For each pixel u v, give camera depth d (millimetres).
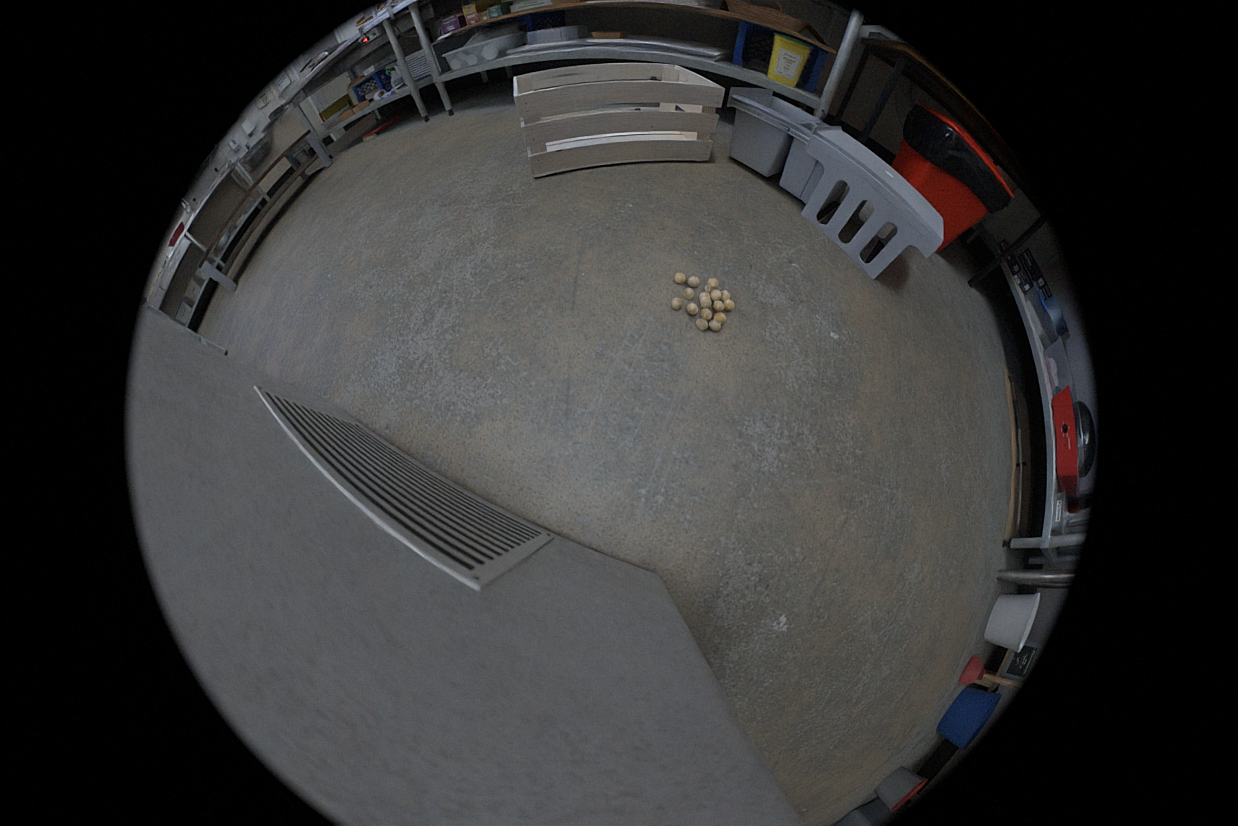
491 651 101
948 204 372
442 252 571
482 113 802
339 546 106
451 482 417
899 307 534
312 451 180
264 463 107
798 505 445
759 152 535
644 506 452
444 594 129
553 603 182
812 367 495
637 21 472
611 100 413
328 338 538
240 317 629
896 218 362
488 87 959
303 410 263
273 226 826
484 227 582
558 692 90
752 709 360
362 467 235
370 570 107
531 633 132
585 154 570
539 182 616
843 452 461
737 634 402
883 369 495
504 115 770
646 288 530
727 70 444
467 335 518
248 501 69
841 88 443
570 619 167
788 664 380
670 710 95
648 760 59
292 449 158
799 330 511
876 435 465
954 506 418
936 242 304
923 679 304
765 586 418
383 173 725
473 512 310
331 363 522
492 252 561
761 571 424
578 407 485
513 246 563
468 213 599
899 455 455
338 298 566
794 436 469
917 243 356
